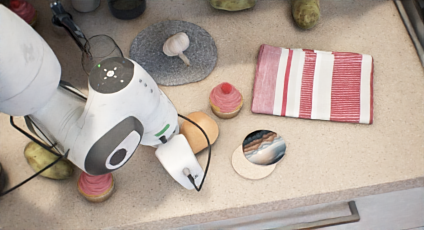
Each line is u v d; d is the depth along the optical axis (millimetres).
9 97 892
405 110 1435
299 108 1424
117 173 1359
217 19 1585
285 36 1554
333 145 1389
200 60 1507
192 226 1397
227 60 1517
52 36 1562
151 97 1131
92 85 1090
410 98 1452
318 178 1347
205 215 1319
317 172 1355
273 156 1367
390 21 1575
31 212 1313
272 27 1569
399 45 1535
